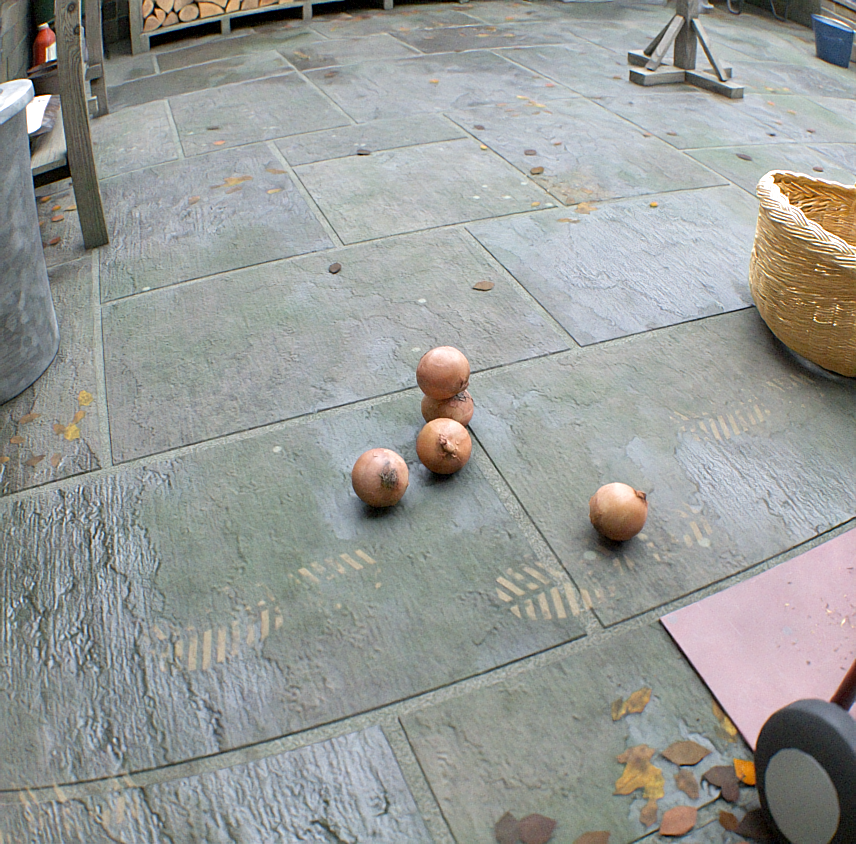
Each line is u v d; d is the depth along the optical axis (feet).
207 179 6.572
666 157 6.853
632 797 2.471
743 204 6.099
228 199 6.193
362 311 4.800
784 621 2.981
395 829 2.406
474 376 4.300
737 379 4.256
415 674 2.891
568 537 3.404
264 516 3.514
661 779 2.506
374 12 12.641
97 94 8.432
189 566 3.286
